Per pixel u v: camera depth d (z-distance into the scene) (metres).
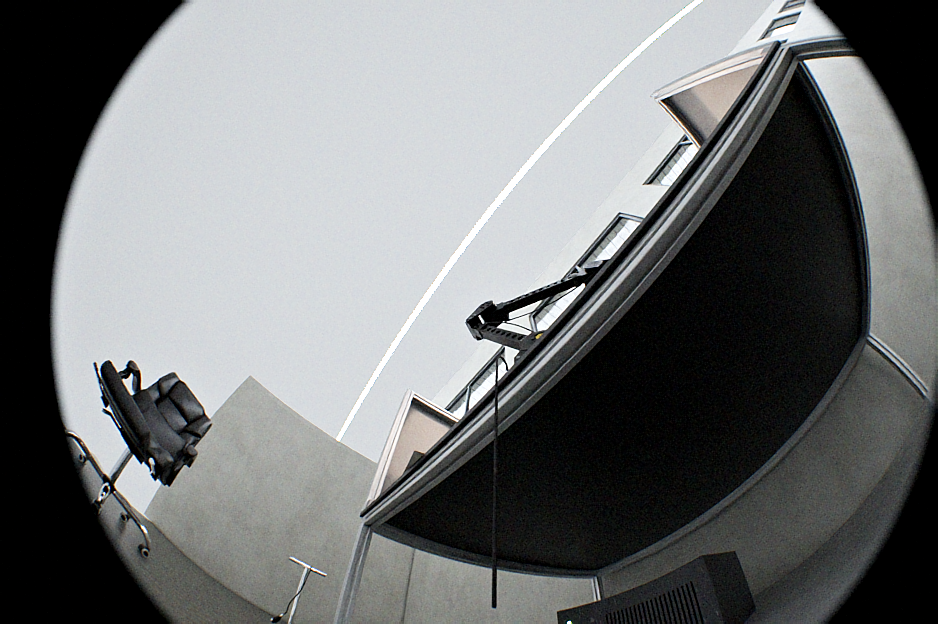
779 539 0.479
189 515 1.094
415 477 0.618
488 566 0.880
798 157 0.293
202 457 1.717
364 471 3.387
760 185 0.340
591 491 0.675
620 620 0.305
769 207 0.355
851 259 0.366
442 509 0.714
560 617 0.404
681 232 0.356
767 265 0.405
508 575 1.588
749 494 0.771
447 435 0.573
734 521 0.747
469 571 1.905
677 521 0.856
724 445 0.634
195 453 0.679
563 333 0.451
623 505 0.728
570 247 4.915
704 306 0.446
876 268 0.446
